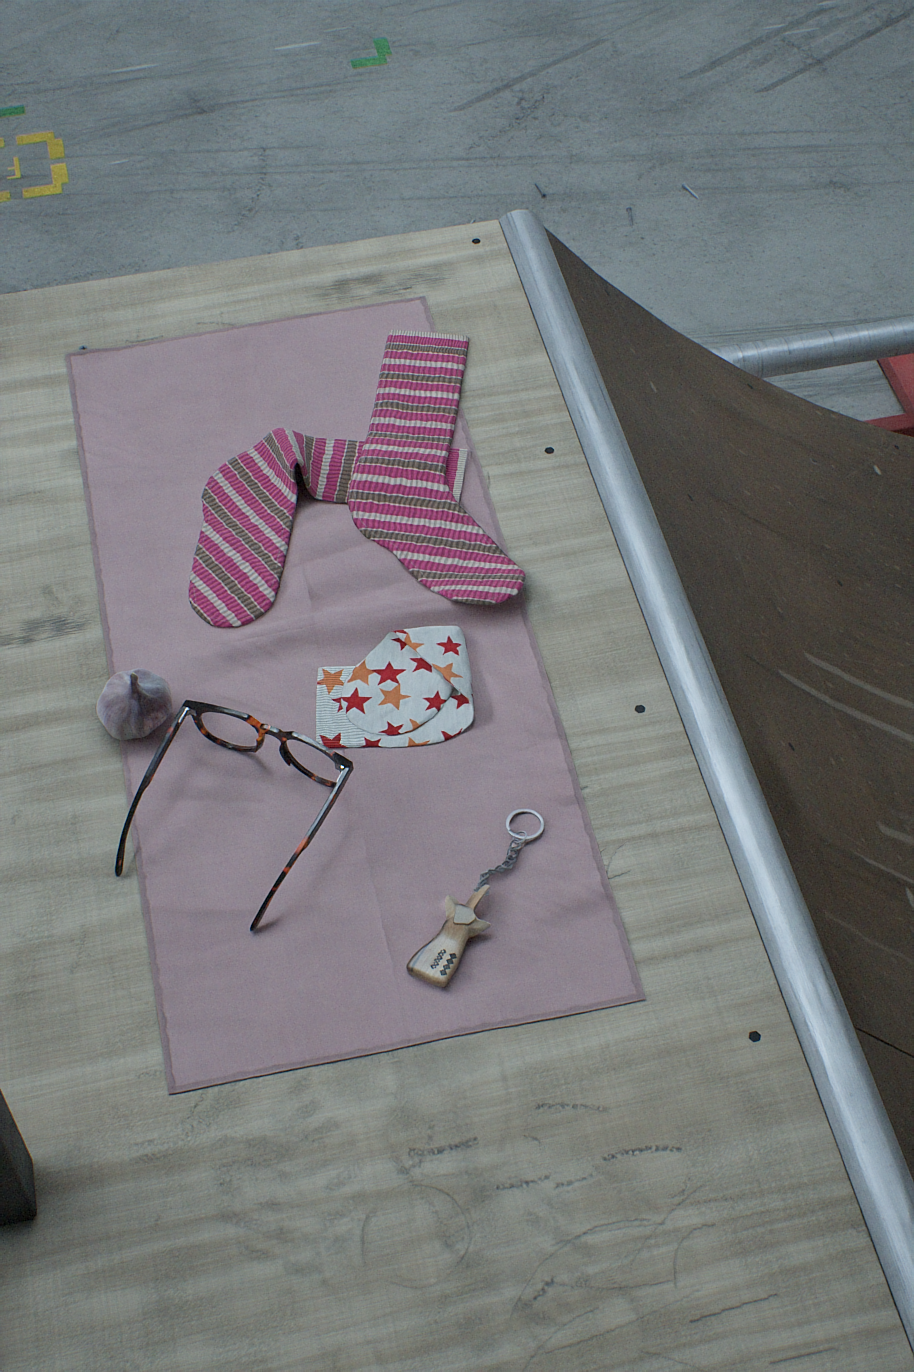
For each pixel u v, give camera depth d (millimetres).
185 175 3049
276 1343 1195
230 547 1597
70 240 2952
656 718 1493
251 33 3289
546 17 3311
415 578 1583
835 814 1572
